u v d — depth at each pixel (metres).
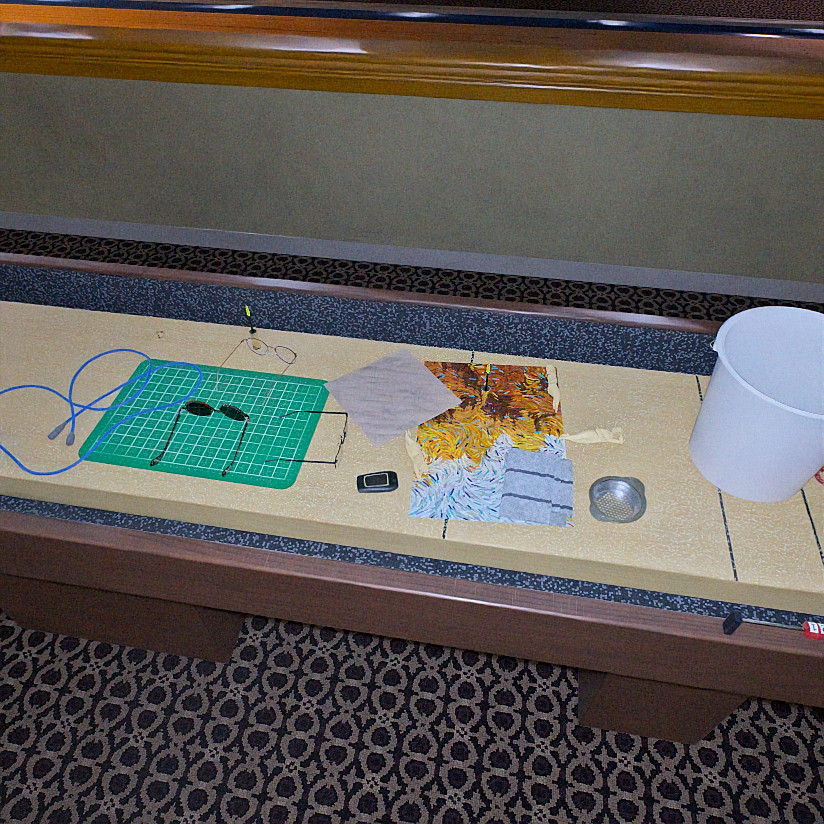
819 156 2.314
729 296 2.780
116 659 1.705
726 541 1.099
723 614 1.103
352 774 1.512
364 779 1.504
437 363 1.415
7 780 1.509
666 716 1.409
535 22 5.516
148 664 1.695
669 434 1.268
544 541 1.102
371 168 2.644
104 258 3.022
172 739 1.568
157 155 2.768
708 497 1.163
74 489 1.201
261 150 2.668
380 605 1.035
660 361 1.490
